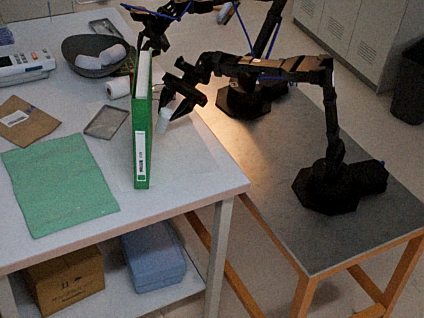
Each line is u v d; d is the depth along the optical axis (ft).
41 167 5.109
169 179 5.119
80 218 4.687
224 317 7.010
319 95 10.681
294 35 12.283
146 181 4.934
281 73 4.947
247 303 6.391
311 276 4.891
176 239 6.956
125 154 5.328
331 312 7.175
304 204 5.455
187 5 5.408
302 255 5.028
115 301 6.257
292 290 7.374
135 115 4.423
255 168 5.830
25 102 5.715
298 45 11.984
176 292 6.393
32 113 5.625
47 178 5.021
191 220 7.254
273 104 6.678
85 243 4.593
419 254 5.838
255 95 6.410
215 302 6.560
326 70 4.744
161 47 5.482
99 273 6.127
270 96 6.744
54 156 5.235
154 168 5.213
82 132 5.525
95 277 6.130
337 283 7.509
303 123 6.446
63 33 6.847
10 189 4.903
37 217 4.673
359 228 5.315
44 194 4.876
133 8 5.308
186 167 5.252
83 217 4.695
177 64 4.982
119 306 6.215
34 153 5.241
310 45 12.015
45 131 5.471
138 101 4.329
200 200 4.964
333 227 5.301
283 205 5.466
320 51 11.860
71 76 6.205
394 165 9.339
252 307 6.358
